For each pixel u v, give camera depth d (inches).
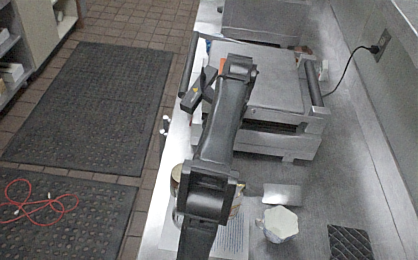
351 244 36.04
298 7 59.40
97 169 83.14
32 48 97.70
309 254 35.14
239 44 48.30
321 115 39.37
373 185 42.65
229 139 21.03
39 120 93.89
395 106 44.16
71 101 100.07
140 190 80.63
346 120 51.40
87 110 97.93
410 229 35.88
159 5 152.44
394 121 43.92
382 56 49.35
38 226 71.13
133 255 69.02
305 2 59.36
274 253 34.86
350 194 41.28
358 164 45.03
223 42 48.28
